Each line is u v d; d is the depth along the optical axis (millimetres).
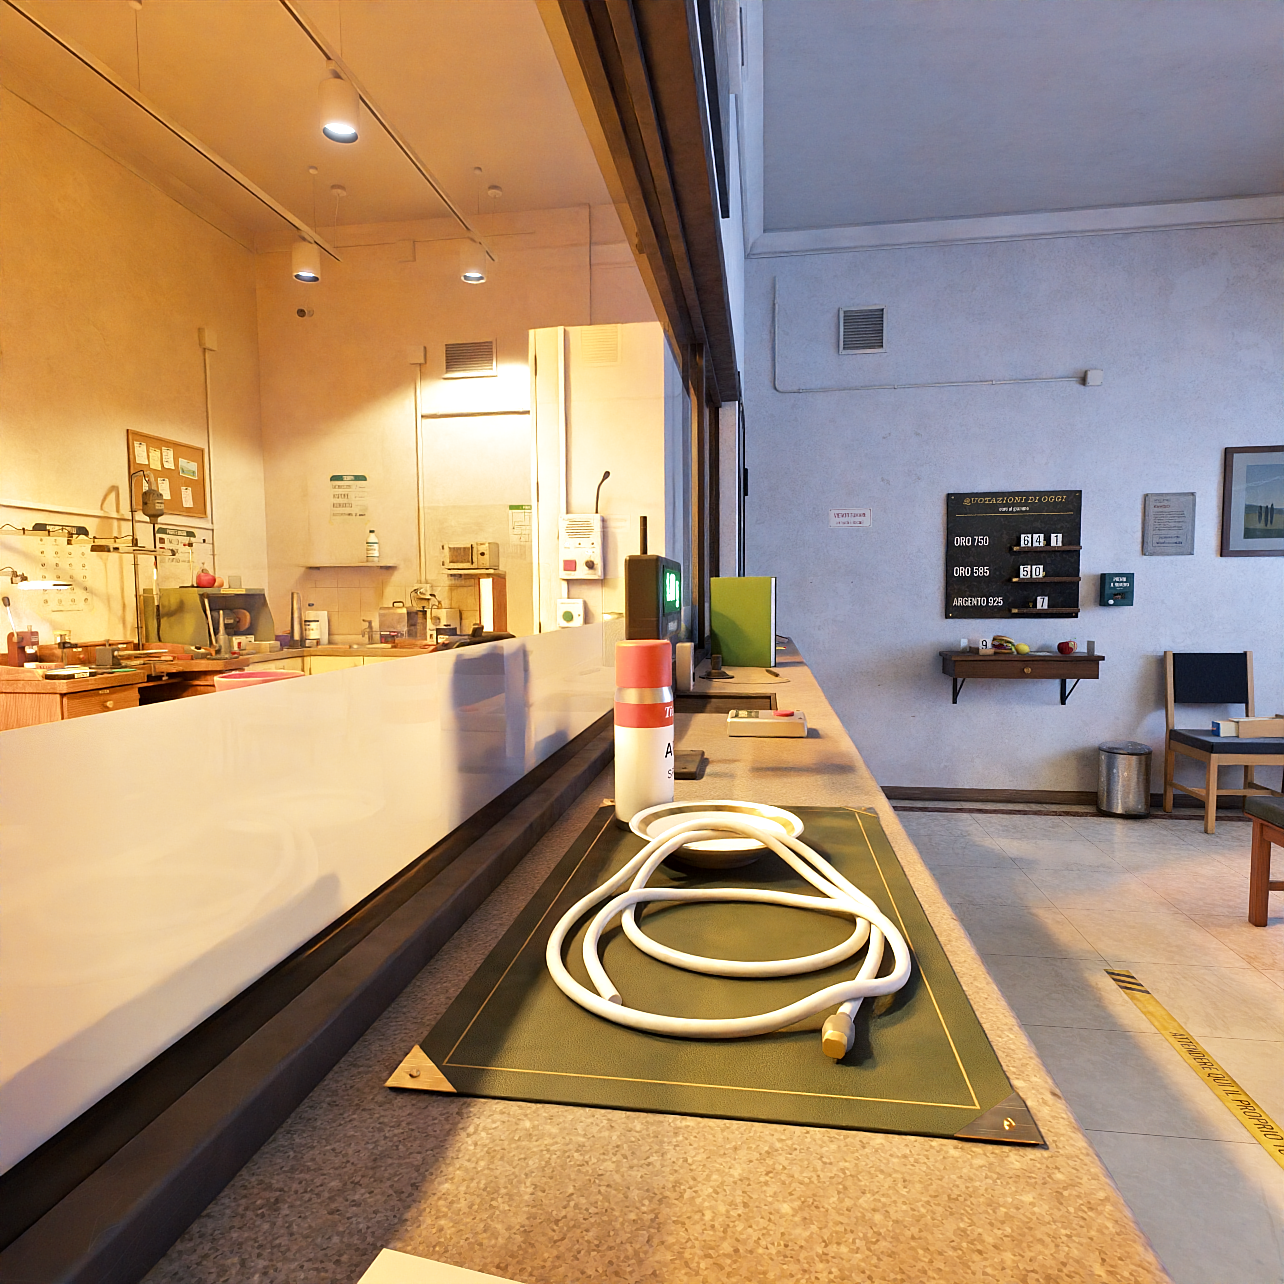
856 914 477
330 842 438
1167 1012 2302
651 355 2281
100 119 3822
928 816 4326
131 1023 300
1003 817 4296
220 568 4726
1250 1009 2317
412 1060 346
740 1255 246
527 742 802
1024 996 2401
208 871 341
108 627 3919
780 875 570
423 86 3593
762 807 661
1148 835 3962
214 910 345
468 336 4873
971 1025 372
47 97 3579
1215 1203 1587
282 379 5066
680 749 1042
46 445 3578
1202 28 2898
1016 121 3464
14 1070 253
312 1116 313
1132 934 2827
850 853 617
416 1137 301
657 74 1234
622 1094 322
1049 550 4458
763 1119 307
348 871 457
